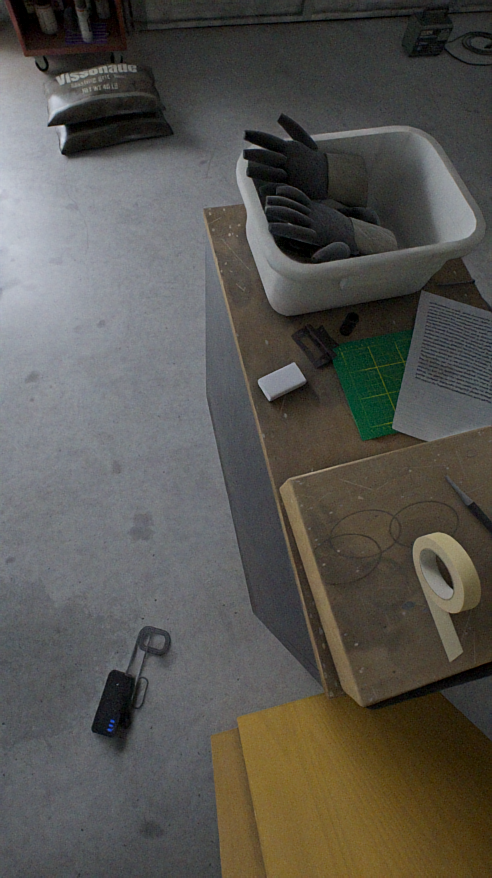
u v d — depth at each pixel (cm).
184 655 139.7
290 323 67.1
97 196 212.6
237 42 268.0
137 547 151.4
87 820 122.7
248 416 68.9
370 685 43.1
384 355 65.5
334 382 63.6
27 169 216.6
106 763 127.8
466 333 68.2
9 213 205.2
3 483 157.0
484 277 207.9
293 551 54.1
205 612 144.9
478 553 48.7
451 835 84.0
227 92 249.0
